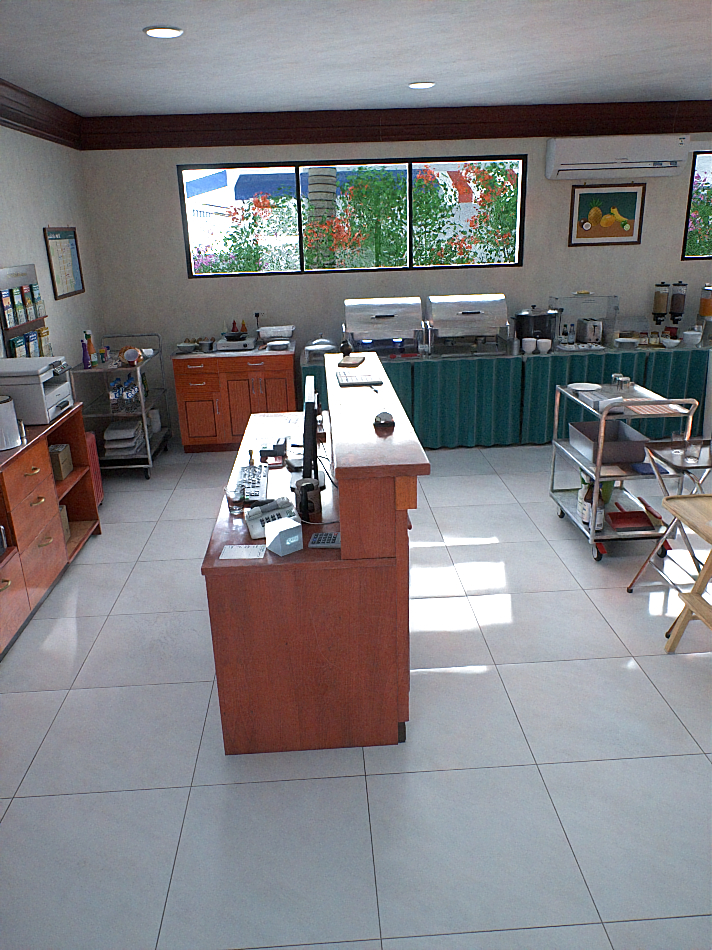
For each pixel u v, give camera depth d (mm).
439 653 3147
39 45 3421
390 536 2326
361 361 3868
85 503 4428
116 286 6083
